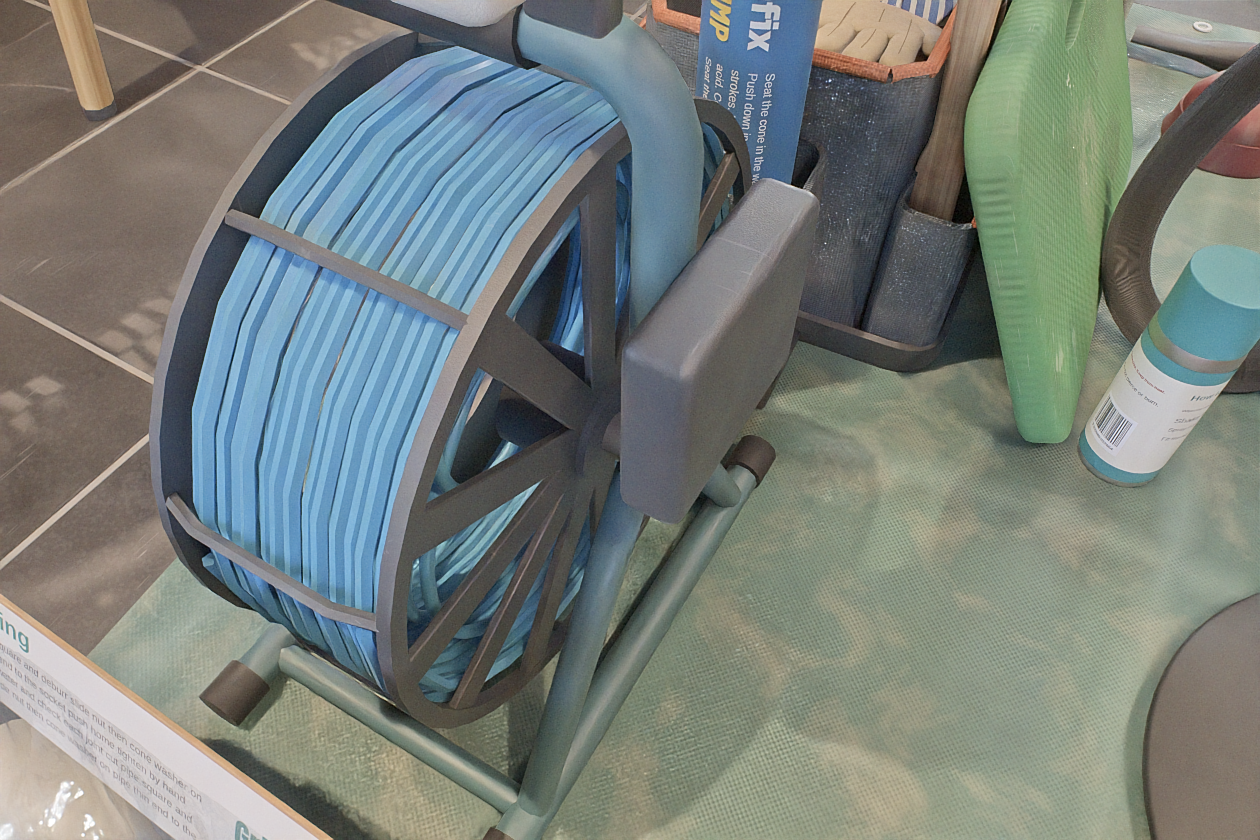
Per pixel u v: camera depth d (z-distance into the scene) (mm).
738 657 538
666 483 317
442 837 475
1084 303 648
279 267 303
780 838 477
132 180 803
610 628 548
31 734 346
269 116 865
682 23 558
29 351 679
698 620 552
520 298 336
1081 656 542
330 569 313
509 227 309
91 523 589
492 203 295
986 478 618
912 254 603
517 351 303
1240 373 647
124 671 527
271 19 973
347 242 299
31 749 315
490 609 476
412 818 481
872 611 558
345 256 296
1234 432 647
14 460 618
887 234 614
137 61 920
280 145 315
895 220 598
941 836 479
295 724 510
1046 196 540
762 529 592
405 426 285
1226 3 1025
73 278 727
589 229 314
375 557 306
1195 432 647
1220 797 470
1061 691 528
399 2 186
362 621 306
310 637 355
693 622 551
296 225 303
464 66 346
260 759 498
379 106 323
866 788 493
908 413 653
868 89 537
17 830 316
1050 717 518
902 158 568
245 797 275
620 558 401
